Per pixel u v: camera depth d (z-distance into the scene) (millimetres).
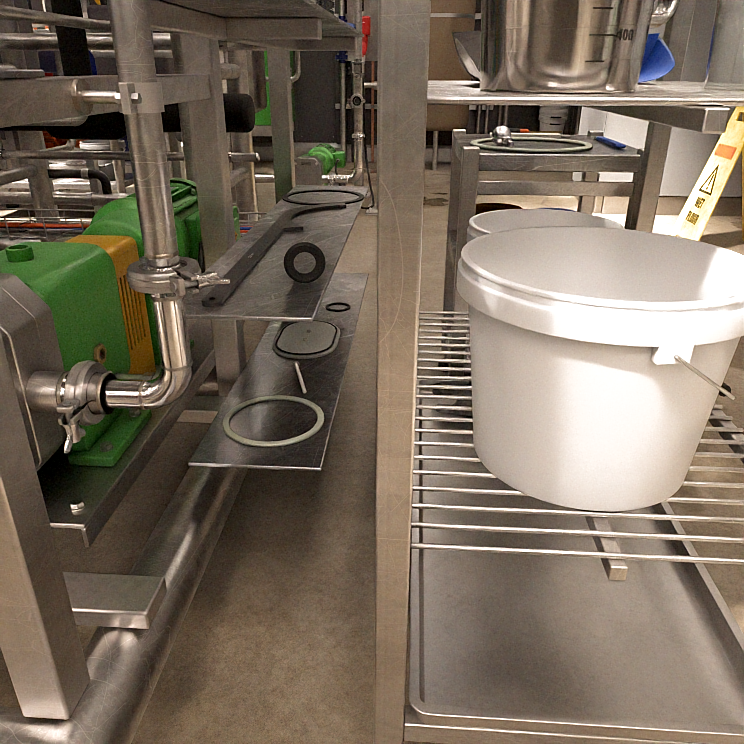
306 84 5463
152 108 508
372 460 1333
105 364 791
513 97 427
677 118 457
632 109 554
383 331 460
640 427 581
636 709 650
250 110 1596
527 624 749
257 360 1060
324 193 1344
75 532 1124
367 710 813
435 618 757
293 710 813
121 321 831
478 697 662
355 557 1068
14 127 1644
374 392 1613
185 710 813
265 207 3767
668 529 888
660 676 685
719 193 2718
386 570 553
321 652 894
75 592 624
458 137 1414
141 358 950
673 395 568
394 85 391
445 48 4745
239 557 1067
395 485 515
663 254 732
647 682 679
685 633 738
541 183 1161
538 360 580
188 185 1177
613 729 619
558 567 835
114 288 808
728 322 528
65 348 698
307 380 992
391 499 521
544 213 1040
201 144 876
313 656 888
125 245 890
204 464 783
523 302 555
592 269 777
